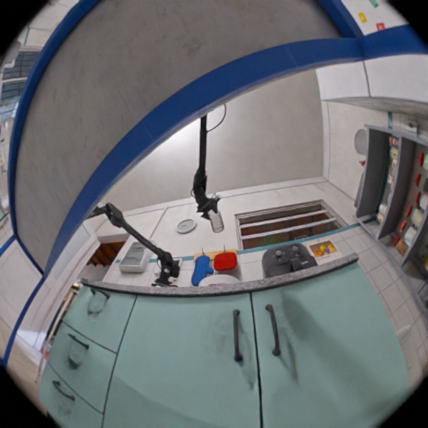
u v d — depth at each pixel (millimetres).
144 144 120
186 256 1356
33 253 315
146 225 2011
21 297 436
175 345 304
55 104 98
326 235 1165
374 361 97
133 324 361
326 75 641
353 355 151
